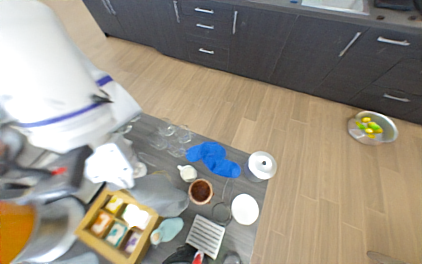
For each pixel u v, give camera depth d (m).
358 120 1.664
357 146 1.522
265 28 1.392
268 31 1.403
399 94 1.399
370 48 1.204
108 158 0.253
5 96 0.147
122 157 0.259
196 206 0.630
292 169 1.423
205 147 0.737
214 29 1.600
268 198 1.304
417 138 1.550
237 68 1.907
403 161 1.436
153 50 2.423
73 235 0.567
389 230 1.171
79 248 0.569
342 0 1.324
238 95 1.901
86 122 0.195
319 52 1.377
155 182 0.437
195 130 1.661
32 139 0.477
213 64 2.014
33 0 0.148
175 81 2.055
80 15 3.089
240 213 0.607
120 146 0.258
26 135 0.824
